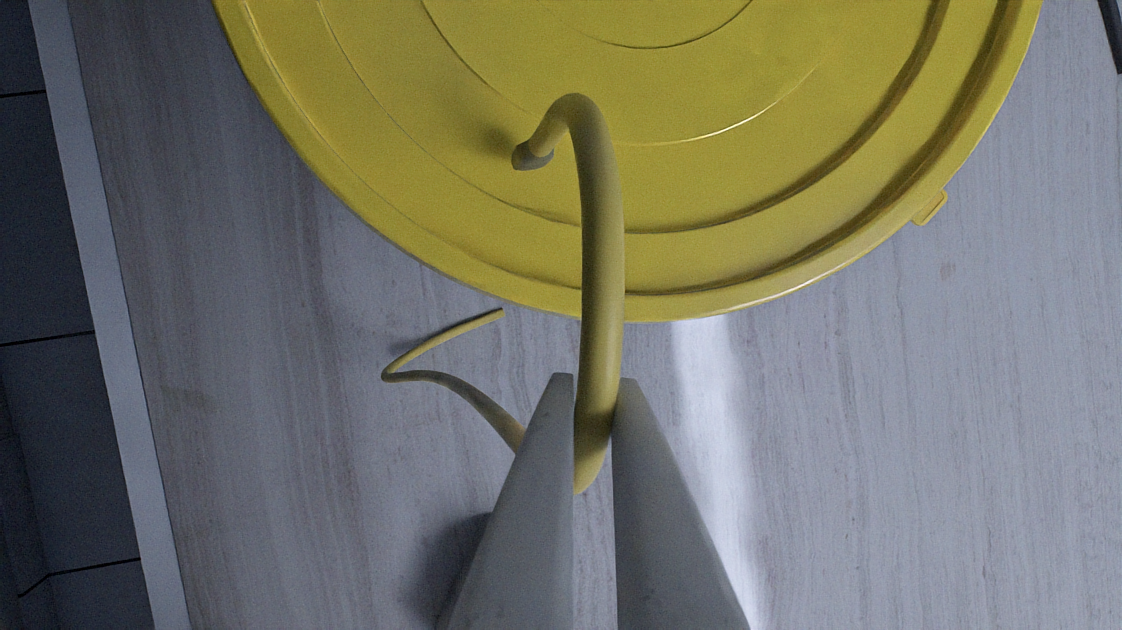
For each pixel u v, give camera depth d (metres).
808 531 0.711
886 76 0.300
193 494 0.638
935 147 0.298
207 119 0.617
